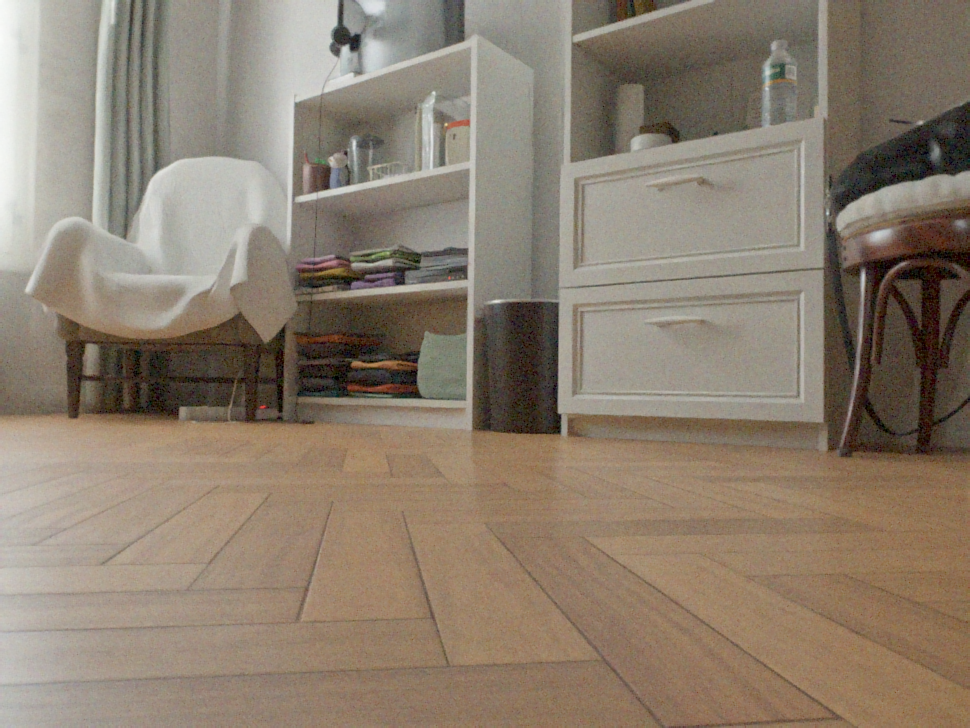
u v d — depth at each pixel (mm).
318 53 2895
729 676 298
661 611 384
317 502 728
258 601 392
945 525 648
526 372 1874
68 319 2268
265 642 330
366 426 2126
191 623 354
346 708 263
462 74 2243
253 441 1502
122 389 2835
